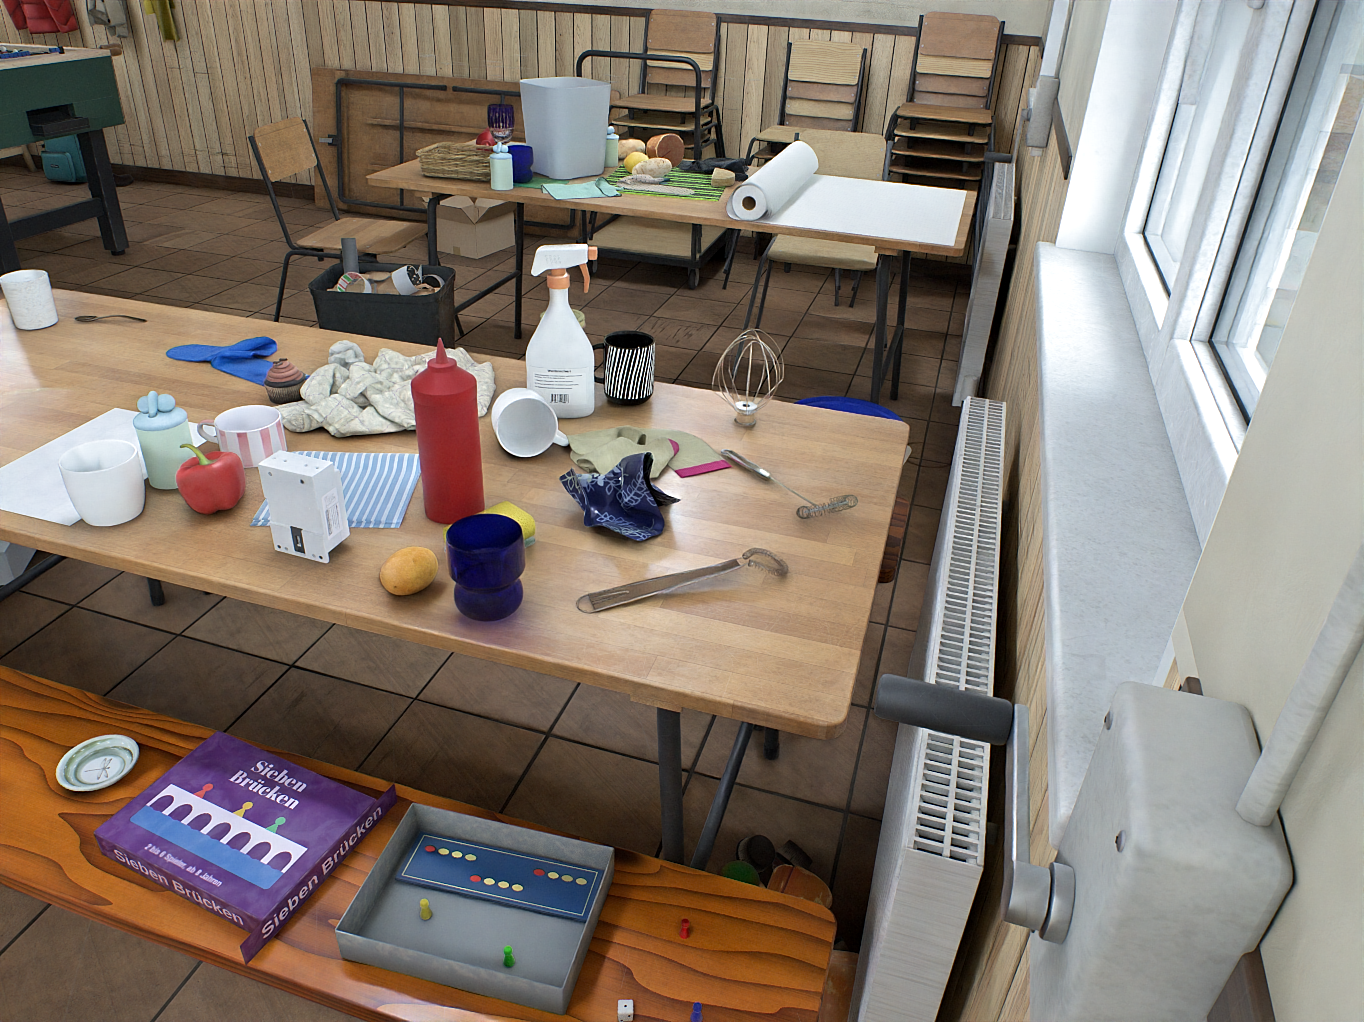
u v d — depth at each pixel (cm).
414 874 110.4
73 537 118.6
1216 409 82.4
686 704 99.8
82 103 411.2
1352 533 31.8
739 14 445.9
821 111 441.5
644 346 158.9
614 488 127.7
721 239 461.8
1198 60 87.7
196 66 543.6
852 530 127.7
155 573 114.9
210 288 423.1
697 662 103.2
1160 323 116.6
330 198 355.8
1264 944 32.2
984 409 163.1
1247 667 39.0
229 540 119.6
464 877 110.3
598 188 287.2
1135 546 81.4
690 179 306.1
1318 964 28.2
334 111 525.0
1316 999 27.9
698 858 136.8
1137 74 148.6
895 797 125.2
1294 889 30.8
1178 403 89.3
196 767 118.9
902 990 92.3
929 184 417.1
